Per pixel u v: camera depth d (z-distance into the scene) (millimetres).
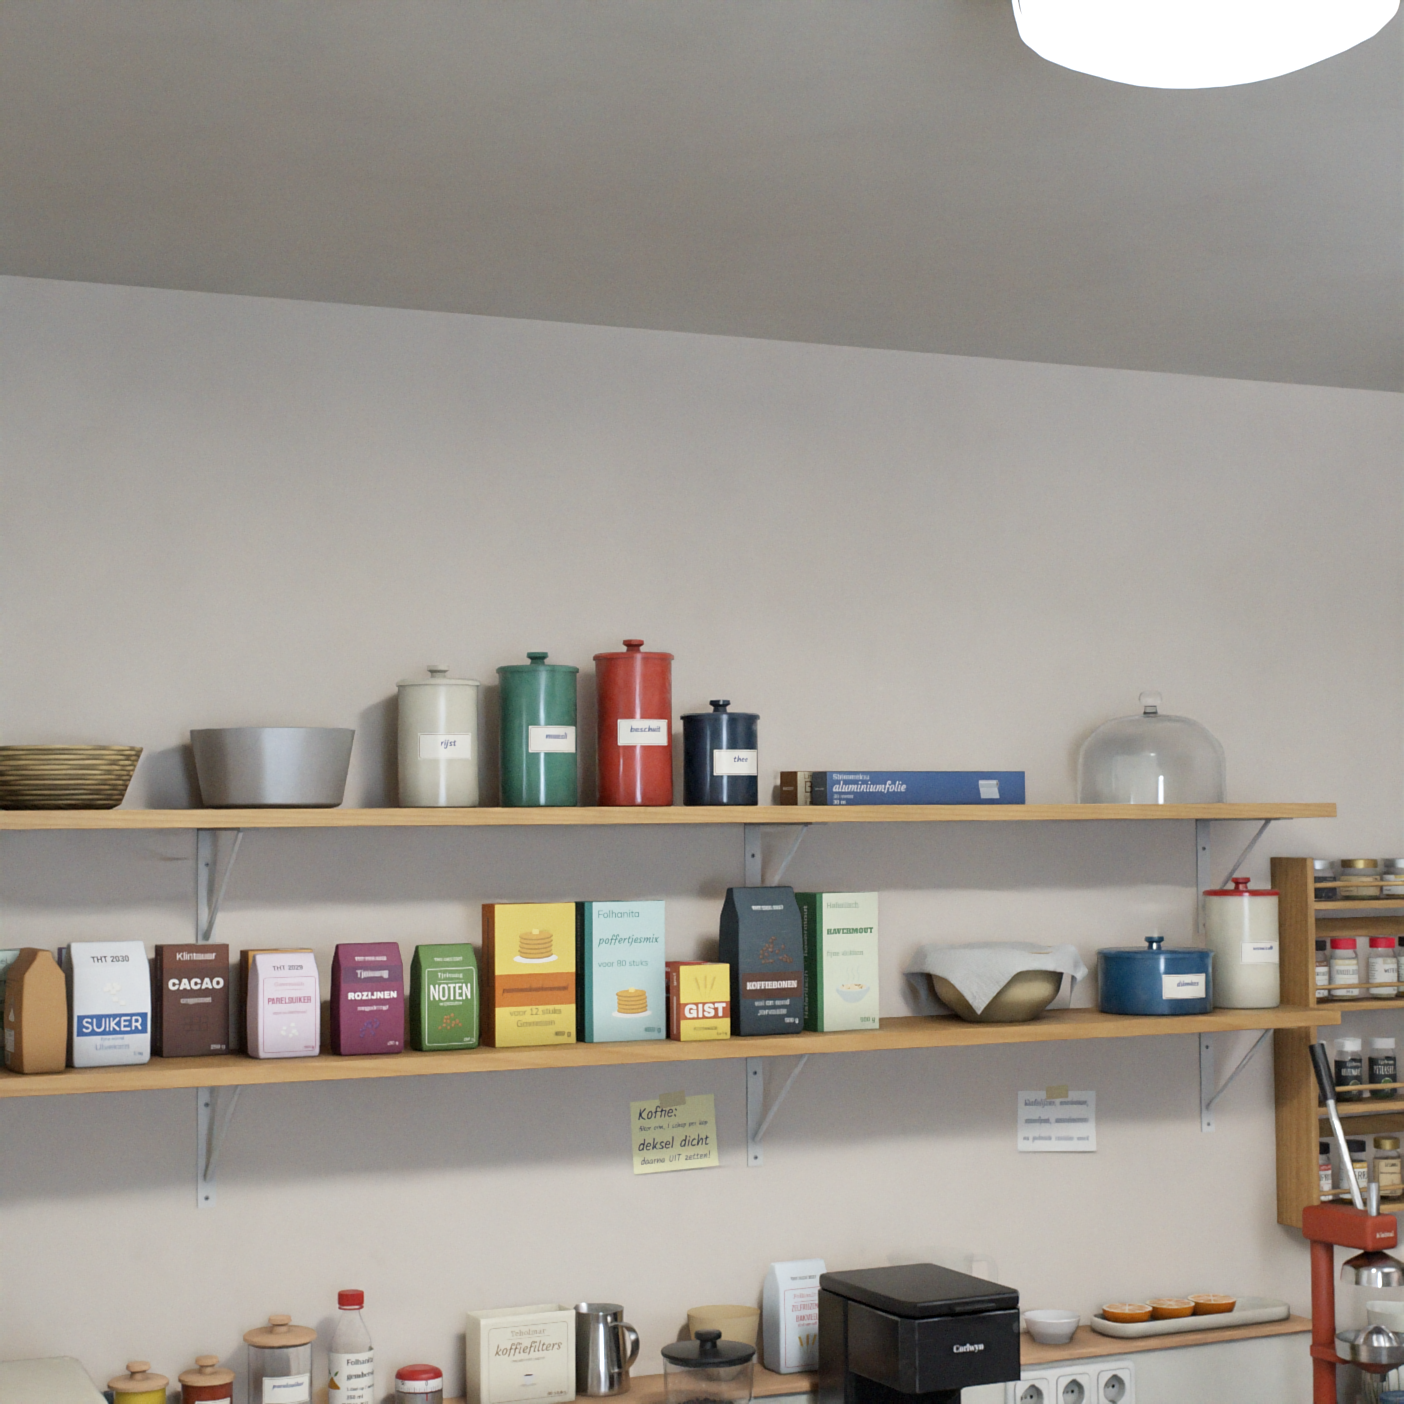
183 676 3251
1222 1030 3647
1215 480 3981
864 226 2951
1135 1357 3675
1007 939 3776
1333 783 4057
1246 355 3803
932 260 3134
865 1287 3271
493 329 3459
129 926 3207
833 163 2665
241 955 3221
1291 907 3944
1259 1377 3770
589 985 3299
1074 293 3340
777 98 2422
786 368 3655
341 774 3161
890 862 3694
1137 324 3555
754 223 2931
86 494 3207
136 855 3215
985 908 3762
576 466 3504
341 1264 3308
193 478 3268
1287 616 4031
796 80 2364
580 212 2871
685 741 3429
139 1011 3047
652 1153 3505
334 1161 3310
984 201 2836
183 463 3264
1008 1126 3762
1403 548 4141
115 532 3221
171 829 3236
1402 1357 3489
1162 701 3918
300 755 3097
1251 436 4016
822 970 3437
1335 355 3809
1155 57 2010
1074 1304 3799
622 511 3532
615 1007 3313
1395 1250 4070
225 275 3187
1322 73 2355
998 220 2927
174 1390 3206
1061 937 3818
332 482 3350
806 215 2895
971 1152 3732
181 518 3259
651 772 3345
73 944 3034
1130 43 1980
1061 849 3825
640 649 3398
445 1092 3381
